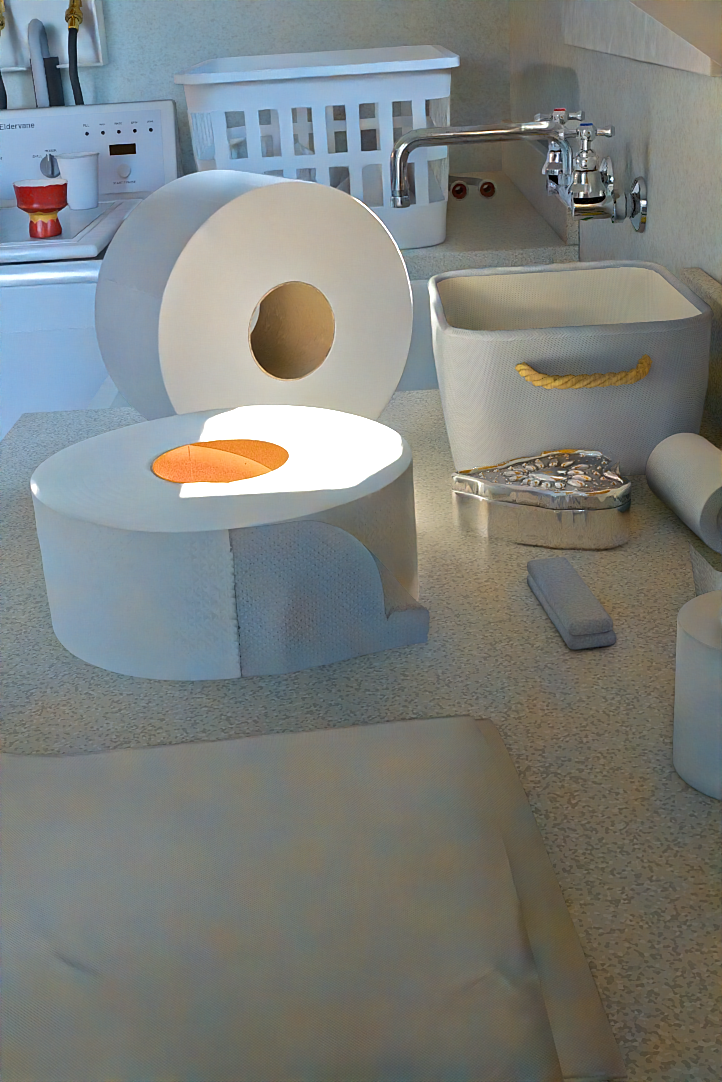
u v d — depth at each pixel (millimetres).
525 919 515
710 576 658
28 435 1186
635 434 983
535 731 664
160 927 521
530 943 502
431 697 702
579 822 589
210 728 685
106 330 1037
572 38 1765
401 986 479
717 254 1148
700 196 1195
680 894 539
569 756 640
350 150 1875
